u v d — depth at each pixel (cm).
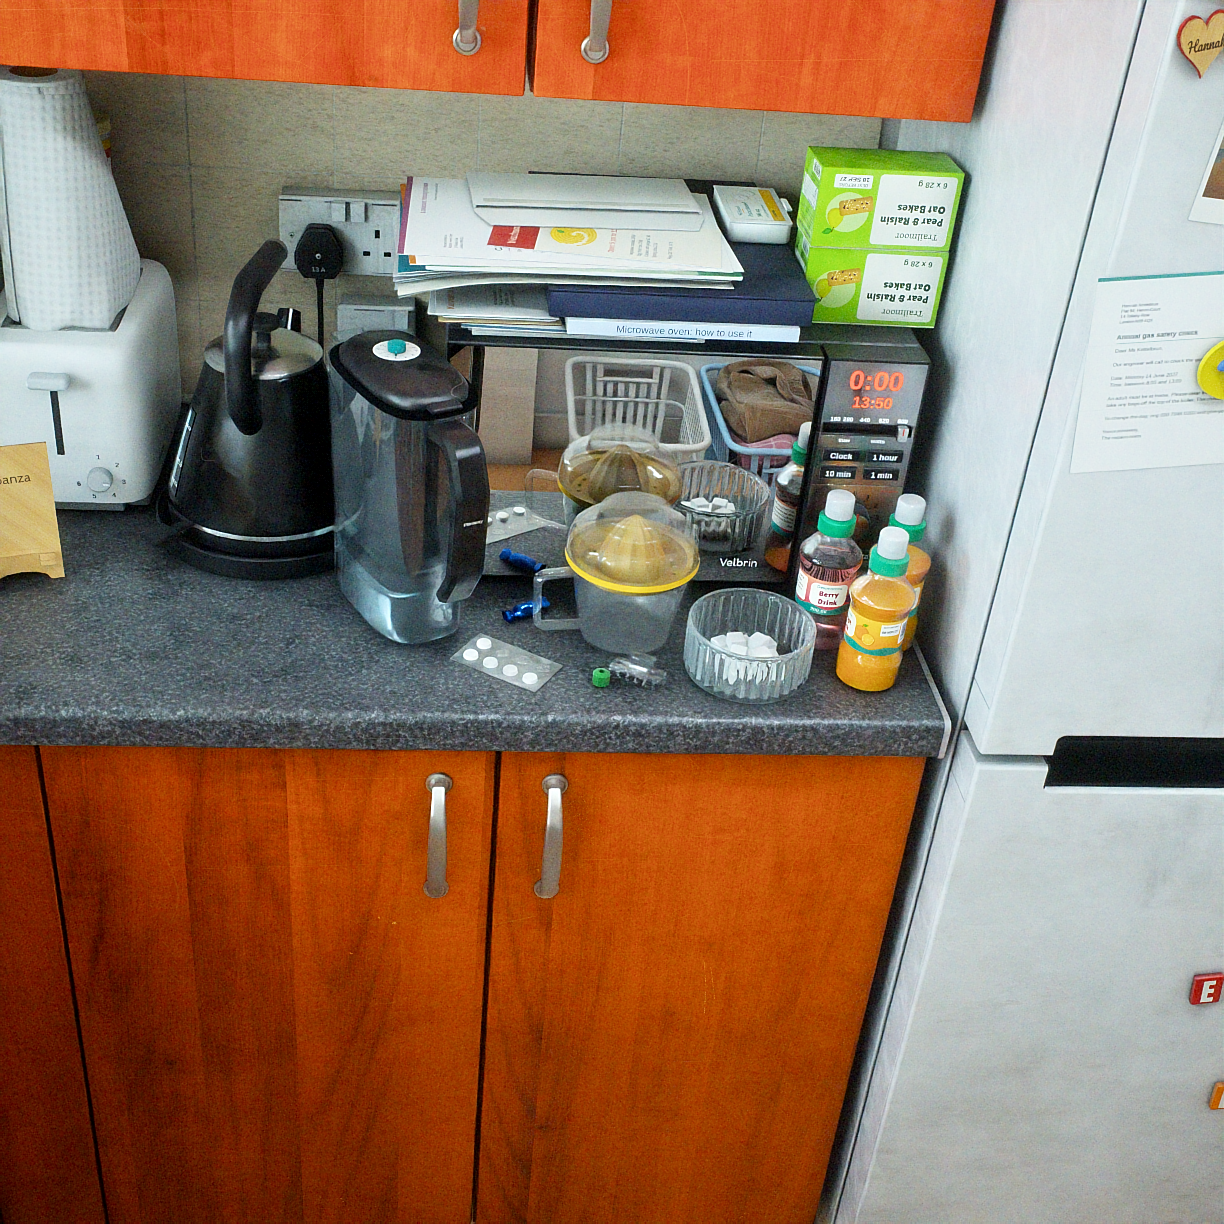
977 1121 165.7
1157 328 116.5
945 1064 160.2
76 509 159.2
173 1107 163.6
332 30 131.1
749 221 150.5
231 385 140.5
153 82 162.3
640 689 141.4
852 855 152.1
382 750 140.3
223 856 145.5
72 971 151.9
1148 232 112.3
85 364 148.7
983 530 137.9
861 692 143.9
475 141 168.4
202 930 150.3
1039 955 152.6
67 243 146.7
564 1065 165.1
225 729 134.5
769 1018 163.8
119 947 150.6
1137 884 148.3
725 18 133.3
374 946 153.4
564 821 146.6
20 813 140.7
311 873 147.5
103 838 143.1
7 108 140.1
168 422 165.5
